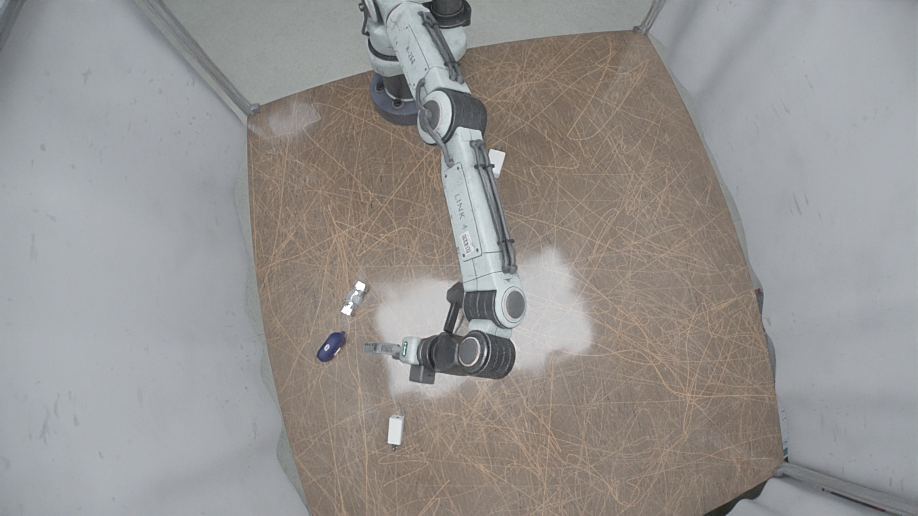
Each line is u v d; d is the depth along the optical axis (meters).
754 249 0.727
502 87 0.825
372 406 0.693
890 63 0.302
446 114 0.410
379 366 0.708
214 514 0.417
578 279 0.741
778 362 0.693
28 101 0.232
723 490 0.647
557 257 0.749
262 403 0.647
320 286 0.737
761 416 0.678
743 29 0.578
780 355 0.688
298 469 0.664
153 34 0.460
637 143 0.799
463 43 0.640
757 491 1.265
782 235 0.632
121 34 0.382
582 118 0.810
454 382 0.703
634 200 0.773
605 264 0.746
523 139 0.798
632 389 0.698
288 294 0.734
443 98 0.412
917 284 0.330
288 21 1.733
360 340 0.717
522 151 0.793
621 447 0.675
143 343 0.385
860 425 0.453
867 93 0.360
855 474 0.442
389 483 0.662
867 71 0.347
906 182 0.330
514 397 0.697
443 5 0.605
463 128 0.423
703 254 0.750
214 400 0.515
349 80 0.831
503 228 0.417
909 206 0.335
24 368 0.200
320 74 1.651
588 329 0.722
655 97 0.826
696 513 0.638
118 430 0.303
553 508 0.651
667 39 0.837
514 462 0.672
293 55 1.680
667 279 0.740
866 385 0.435
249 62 1.681
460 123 0.418
